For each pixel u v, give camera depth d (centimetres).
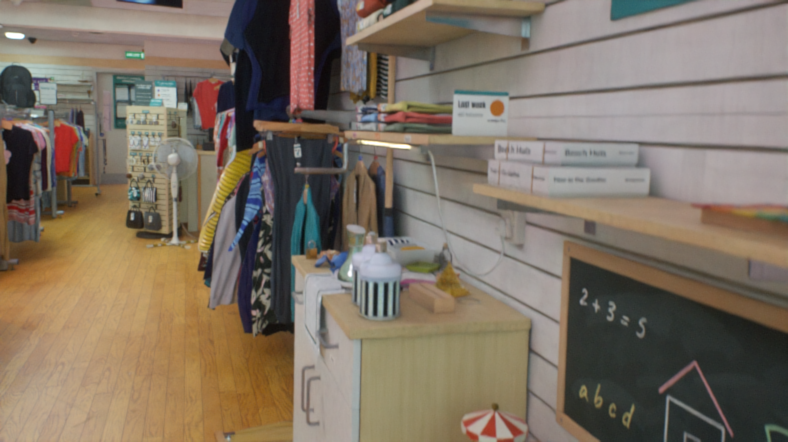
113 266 584.9
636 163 122.9
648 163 123.1
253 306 321.2
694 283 110.4
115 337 394.9
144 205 731.2
